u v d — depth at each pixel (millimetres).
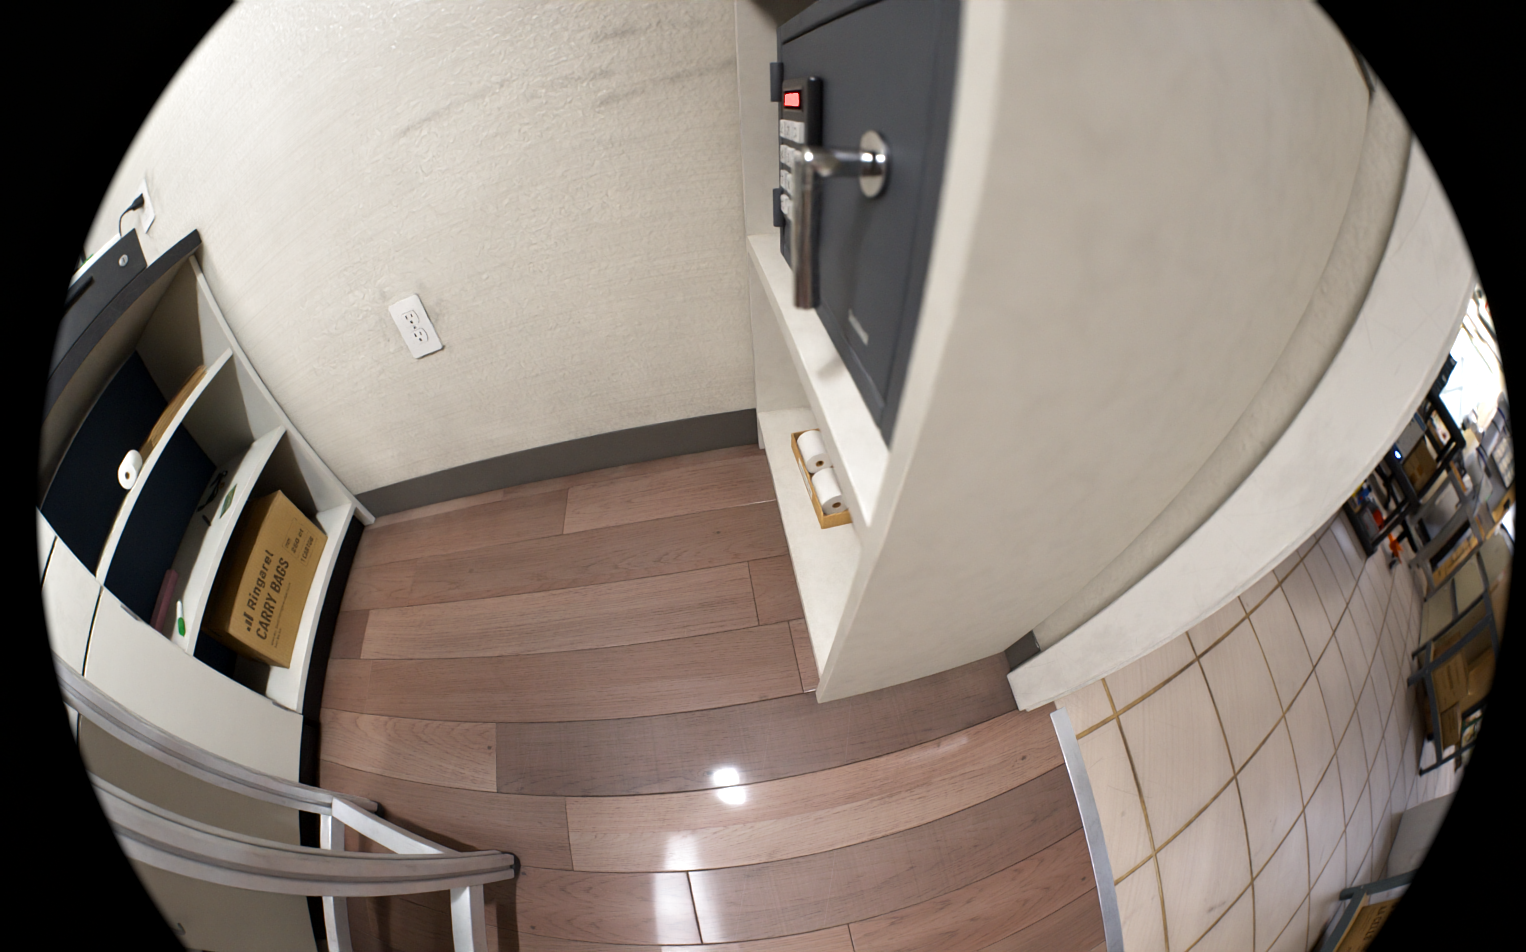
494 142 352
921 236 170
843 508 680
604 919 392
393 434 672
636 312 639
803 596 606
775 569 754
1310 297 101
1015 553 283
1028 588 368
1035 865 417
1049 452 187
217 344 282
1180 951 202
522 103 322
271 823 215
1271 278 97
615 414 799
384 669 599
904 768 543
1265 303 111
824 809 512
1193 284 107
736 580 743
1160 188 76
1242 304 114
